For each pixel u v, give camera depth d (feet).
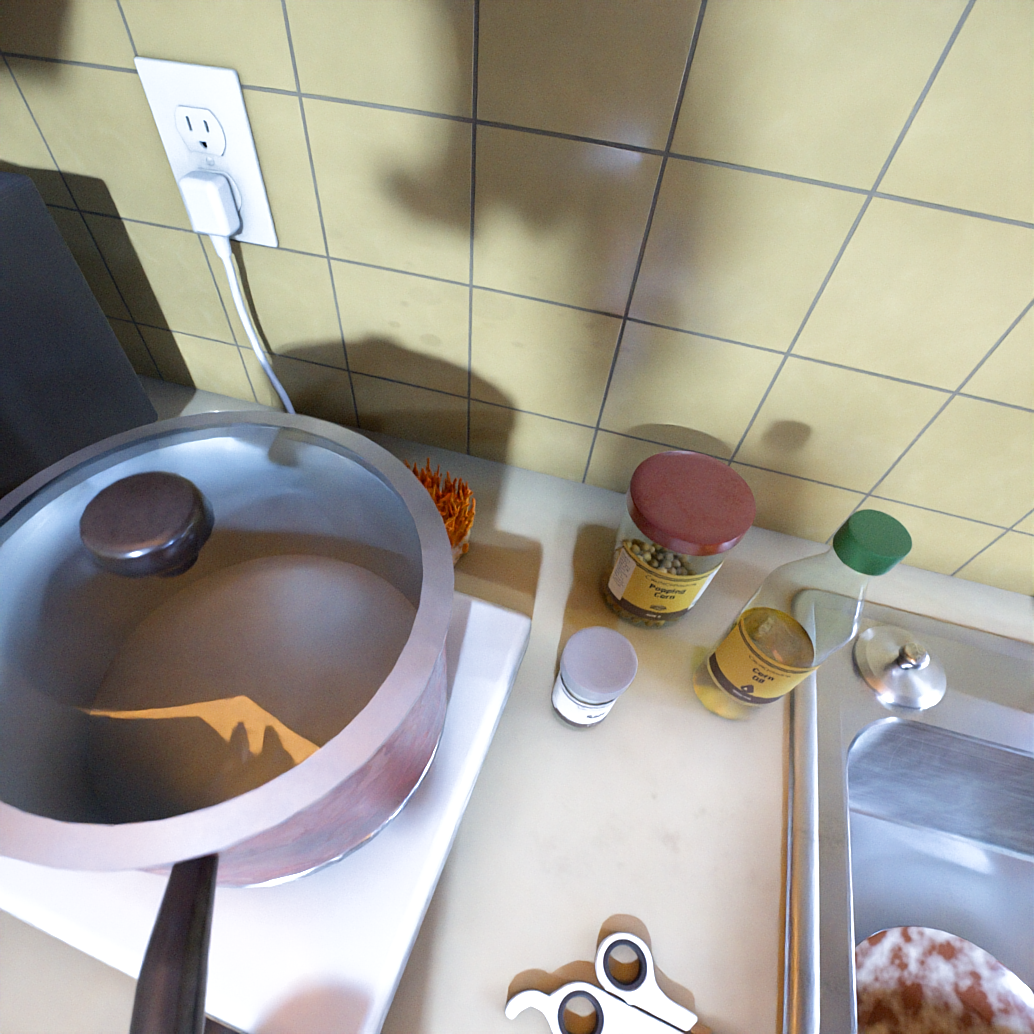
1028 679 1.443
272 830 0.641
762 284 1.167
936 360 1.182
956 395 1.227
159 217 1.440
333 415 1.851
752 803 1.233
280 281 1.496
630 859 1.154
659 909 1.102
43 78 1.233
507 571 1.565
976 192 0.944
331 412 1.842
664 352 1.352
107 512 0.619
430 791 1.029
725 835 1.191
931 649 1.482
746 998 1.021
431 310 1.441
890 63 0.851
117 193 1.417
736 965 1.052
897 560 0.856
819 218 1.044
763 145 0.981
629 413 1.519
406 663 0.698
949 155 0.916
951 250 1.020
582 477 1.755
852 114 0.913
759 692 1.182
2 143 1.391
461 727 1.103
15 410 1.257
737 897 1.121
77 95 1.244
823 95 0.905
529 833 1.174
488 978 1.020
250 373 1.804
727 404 1.413
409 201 1.237
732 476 1.268
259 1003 0.829
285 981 0.847
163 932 0.562
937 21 0.801
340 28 1.016
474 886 1.110
